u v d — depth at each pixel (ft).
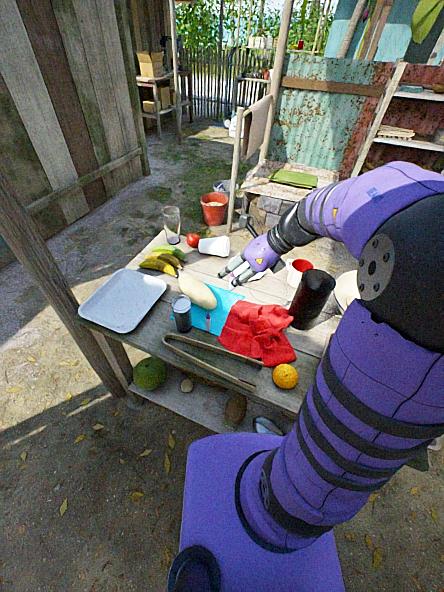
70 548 3.621
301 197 7.751
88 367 5.459
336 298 2.782
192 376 4.175
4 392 5.053
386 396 0.547
